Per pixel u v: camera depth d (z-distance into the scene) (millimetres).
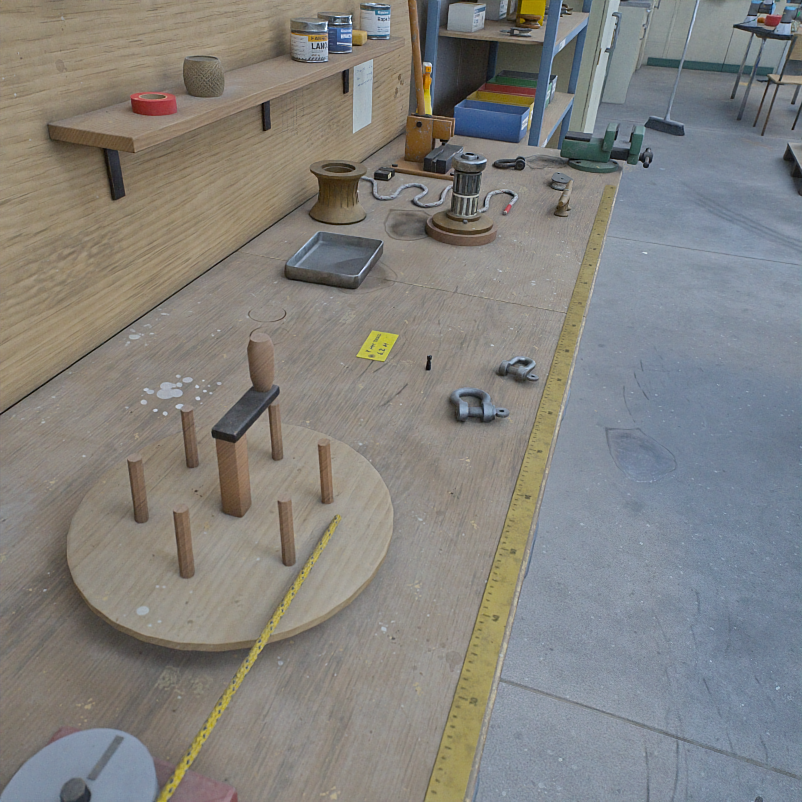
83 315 1103
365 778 597
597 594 1953
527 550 824
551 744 1589
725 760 1585
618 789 1517
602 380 2890
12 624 706
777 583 2026
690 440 2576
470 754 618
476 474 933
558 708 1663
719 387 2892
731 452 2529
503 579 783
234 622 655
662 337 3228
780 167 5736
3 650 681
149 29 1111
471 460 957
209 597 677
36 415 989
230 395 1055
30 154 943
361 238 1529
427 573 786
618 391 2827
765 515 2262
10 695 644
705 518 2234
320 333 1227
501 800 1484
